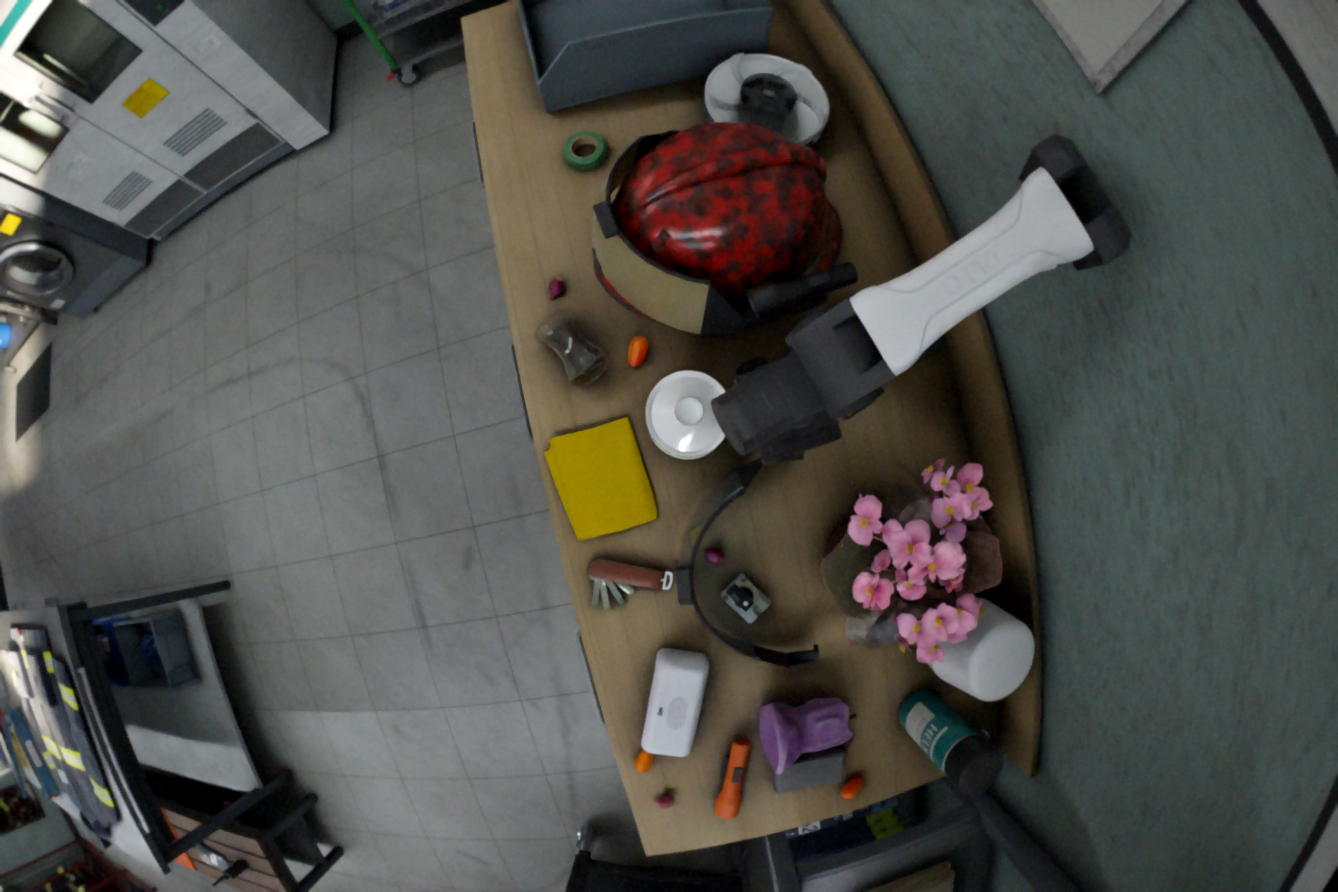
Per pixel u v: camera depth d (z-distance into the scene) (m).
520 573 1.575
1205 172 0.159
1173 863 0.154
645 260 0.495
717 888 1.242
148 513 1.780
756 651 0.599
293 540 1.670
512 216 0.704
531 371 0.684
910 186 0.582
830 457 0.637
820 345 0.361
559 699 1.534
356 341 1.692
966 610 0.404
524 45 0.731
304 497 1.675
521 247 0.699
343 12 1.668
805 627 0.625
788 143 0.455
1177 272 0.225
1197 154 0.160
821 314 0.367
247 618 1.677
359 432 1.666
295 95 1.471
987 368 0.534
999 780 0.588
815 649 0.580
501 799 1.526
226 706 1.435
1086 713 0.389
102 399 1.882
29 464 2.003
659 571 0.638
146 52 0.856
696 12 0.698
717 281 0.518
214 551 1.714
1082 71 0.238
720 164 0.448
